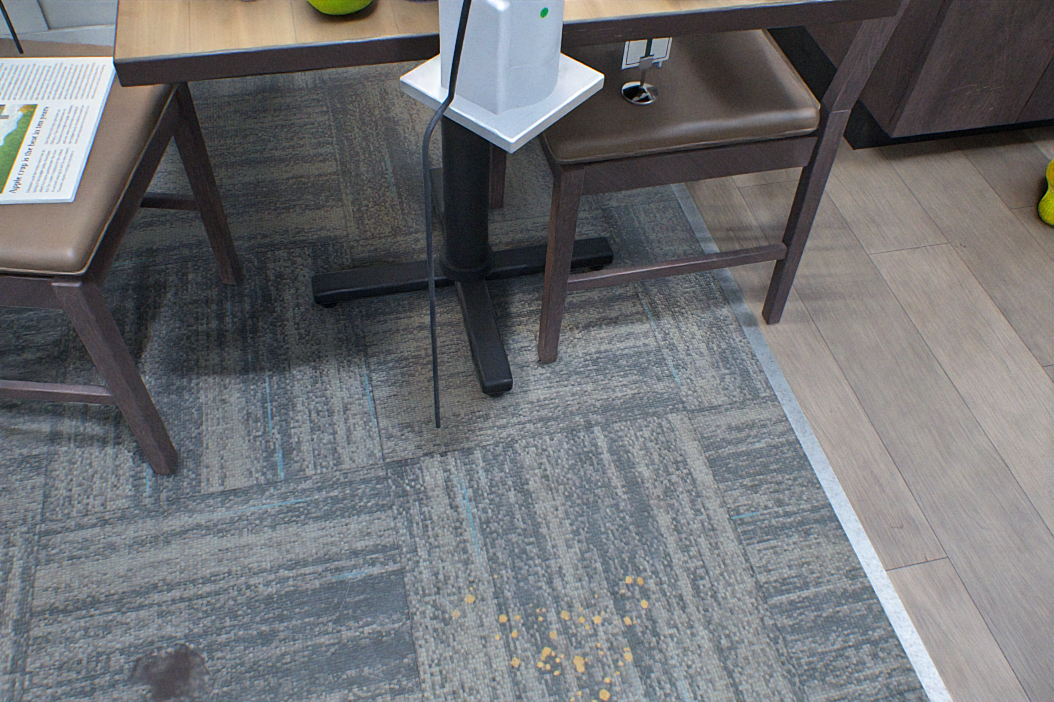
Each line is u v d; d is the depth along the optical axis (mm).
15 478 1347
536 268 1621
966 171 1924
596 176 1233
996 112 1831
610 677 1204
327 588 1263
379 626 1232
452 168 1397
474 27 677
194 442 1402
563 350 1556
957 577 1322
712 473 1414
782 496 1394
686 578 1300
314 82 2007
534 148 1900
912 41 1704
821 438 1467
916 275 1716
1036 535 1373
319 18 822
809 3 887
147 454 1314
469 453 1415
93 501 1330
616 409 1483
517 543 1321
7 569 1257
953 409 1518
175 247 1665
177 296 1590
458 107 725
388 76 2035
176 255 1652
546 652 1220
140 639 1205
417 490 1369
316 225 1720
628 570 1303
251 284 1617
